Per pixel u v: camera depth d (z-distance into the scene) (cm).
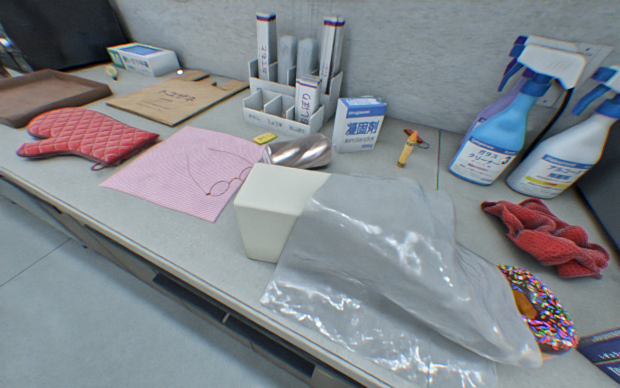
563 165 39.2
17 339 86.4
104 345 86.6
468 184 46.7
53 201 38.6
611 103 33.5
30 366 81.0
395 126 63.2
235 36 72.7
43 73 70.9
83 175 42.3
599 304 30.1
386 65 59.8
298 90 51.8
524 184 43.9
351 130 48.2
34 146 43.5
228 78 82.9
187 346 87.8
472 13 47.3
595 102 47.7
